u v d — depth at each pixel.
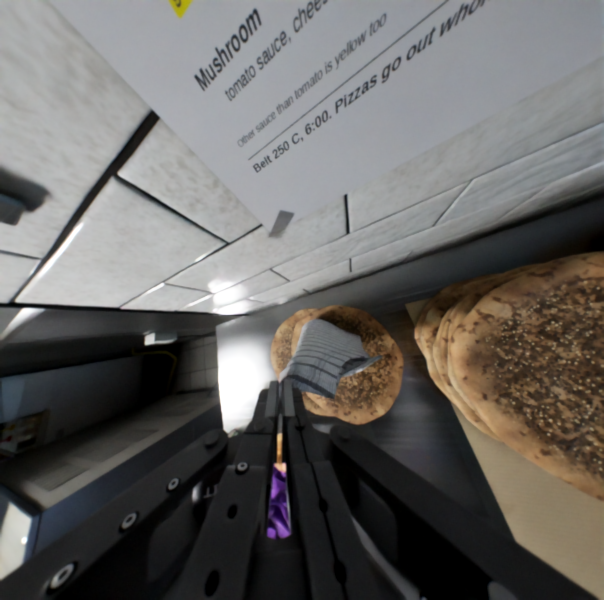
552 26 0.078
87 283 0.200
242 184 0.119
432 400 0.338
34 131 0.075
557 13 0.075
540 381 0.193
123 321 0.714
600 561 0.229
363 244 0.272
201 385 1.826
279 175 0.119
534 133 0.139
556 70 0.096
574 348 0.184
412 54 0.077
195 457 0.052
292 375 0.116
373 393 0.363
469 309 0.237
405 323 0.383
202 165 0.104
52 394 1.494
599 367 0.177
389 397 0.351
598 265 0.180
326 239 0.228
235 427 0.535
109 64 0.064
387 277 0.418
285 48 0.067
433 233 0.295
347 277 0.453
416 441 0.337
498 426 0.204
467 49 0.079
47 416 1.435
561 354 0.189
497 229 0.352
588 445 0.174
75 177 0.096
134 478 0.661
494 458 0.288
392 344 0.370
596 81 0.110
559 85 0.107
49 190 0.099
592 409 0.175
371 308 0.421
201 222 0.149
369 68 0.078
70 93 0.068
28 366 1.230
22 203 0.098
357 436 0.060
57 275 0.172
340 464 0.054
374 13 0.064
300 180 0.127
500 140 0.138
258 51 0.066
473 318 0.224
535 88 0.103
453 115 0.107
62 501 0.512
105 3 0.051
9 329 0.521
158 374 2.223
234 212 0.146
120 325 0.761
